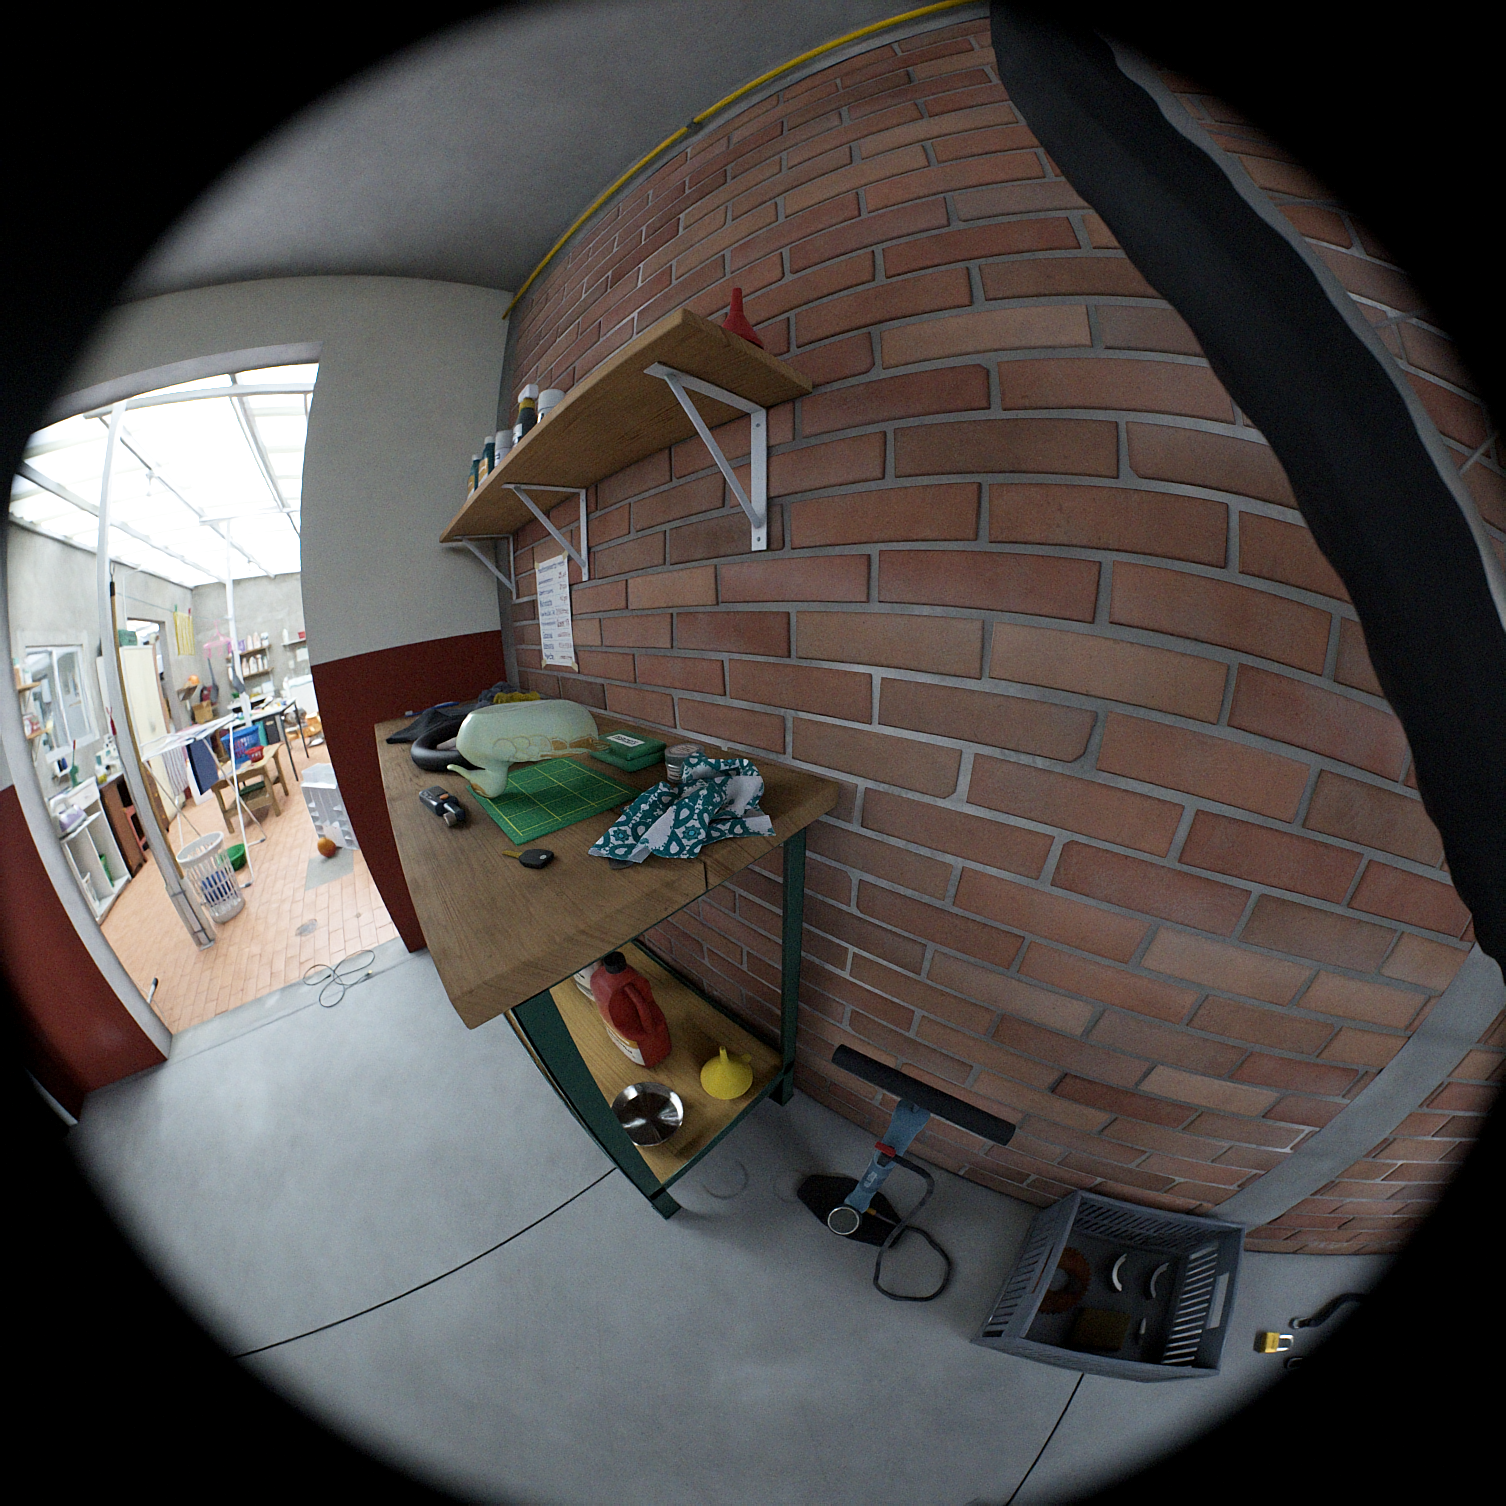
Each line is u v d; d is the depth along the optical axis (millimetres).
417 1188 467
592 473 683
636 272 508
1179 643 282
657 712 804
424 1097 710
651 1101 706
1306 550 159
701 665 689
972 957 515
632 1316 341
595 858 395
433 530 1025
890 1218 557
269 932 1038
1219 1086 275
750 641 609
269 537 2357
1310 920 205
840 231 296
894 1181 648
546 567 965
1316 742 194
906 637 462
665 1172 566
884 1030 653
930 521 402
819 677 552
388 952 1175
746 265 394
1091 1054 413
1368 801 150
